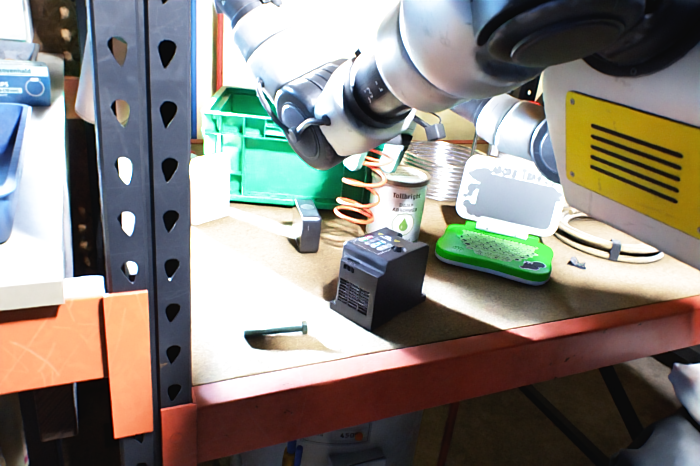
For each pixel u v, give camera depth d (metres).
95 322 0.560
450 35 0.348
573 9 0.291
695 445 1.034
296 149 0.641
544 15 0.295
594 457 1.790
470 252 1.079
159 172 0.522
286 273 0.971
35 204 0.655
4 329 0.525
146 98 0.494
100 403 1.985
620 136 0.406
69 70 1.579
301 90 0.574
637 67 0.376
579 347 0.924
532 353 0.878
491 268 1.057
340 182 1.243
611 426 2.206
